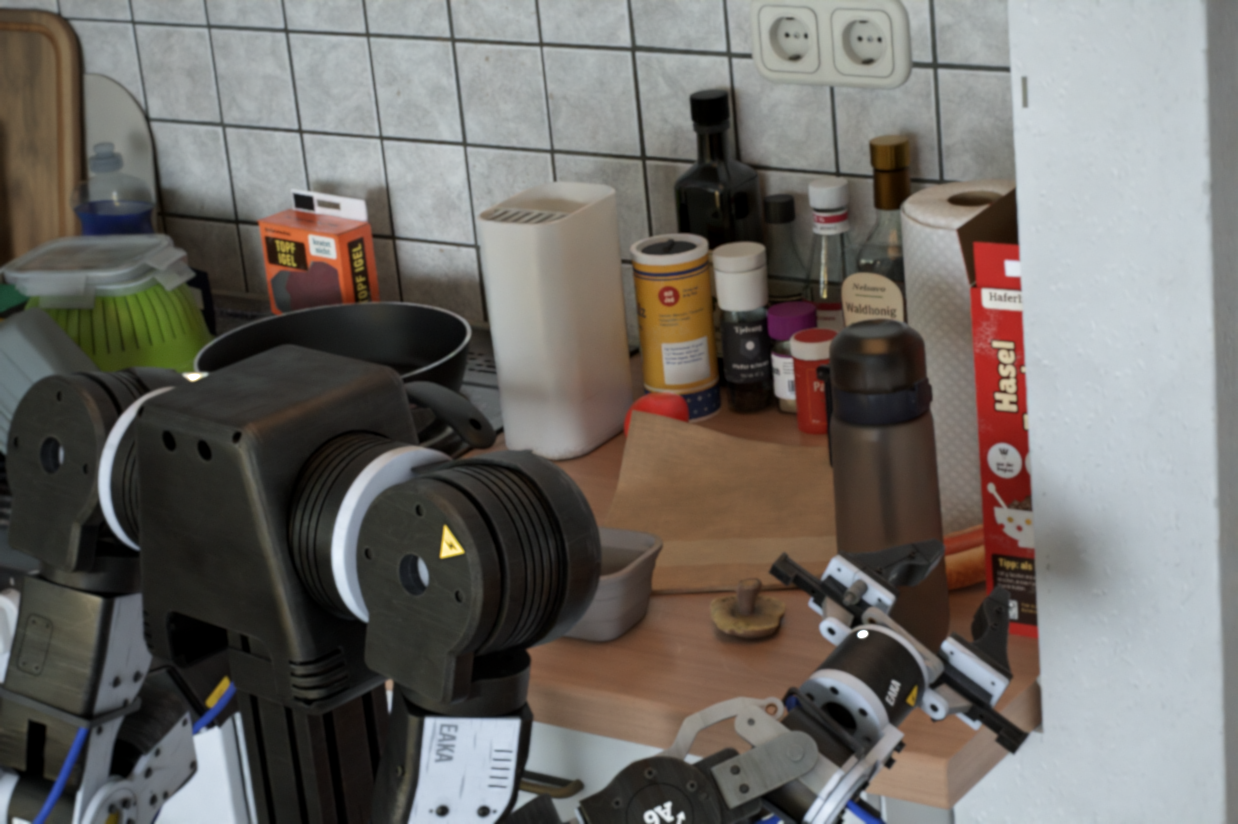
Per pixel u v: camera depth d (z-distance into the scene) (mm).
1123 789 1906
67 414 1651
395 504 1461
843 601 1639
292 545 1519
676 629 2052
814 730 1558
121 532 1635
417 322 2585
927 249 2072
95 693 1674
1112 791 1912
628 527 2231
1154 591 1841
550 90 2603
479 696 1481
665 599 2104
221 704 1775
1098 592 1865
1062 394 1829
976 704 1633
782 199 2465
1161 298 1766
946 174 2402
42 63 2918
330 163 2781
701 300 2421
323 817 1615
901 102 2403
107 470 1621
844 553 1656
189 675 1771
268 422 1514
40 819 1669
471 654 1460
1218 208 1739
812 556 2142
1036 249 1804
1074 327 1807
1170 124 1723
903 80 2386
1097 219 1772
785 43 2450
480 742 1492
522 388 2380
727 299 2417
